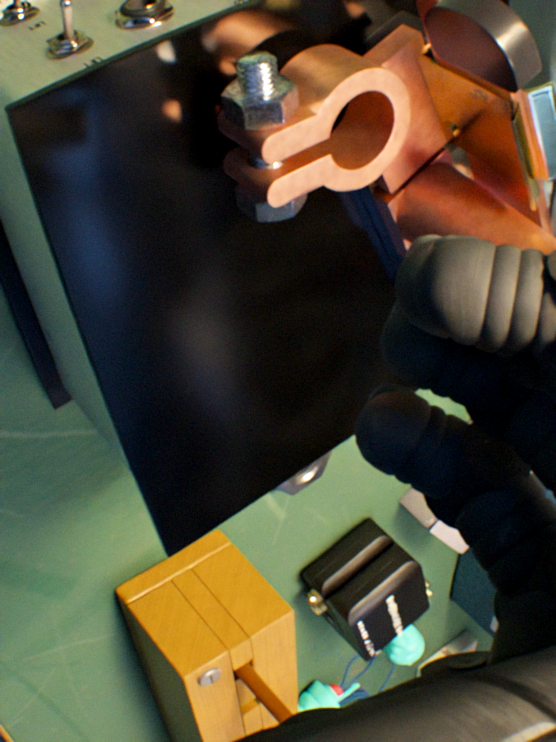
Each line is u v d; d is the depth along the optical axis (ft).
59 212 0.568
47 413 1.035
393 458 0.479
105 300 0.634
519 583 0.453
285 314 0.767
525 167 0.605
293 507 1.494
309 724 0.184
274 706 1.222
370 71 0.571
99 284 0.623
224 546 1.359
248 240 0.692
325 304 0.794
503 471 0.476
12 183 0.694
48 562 1.178
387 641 1.706
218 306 0.711
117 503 1.204
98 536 1.216
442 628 2.348
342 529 1.646
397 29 0.634
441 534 1.663
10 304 0.893
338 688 1.964
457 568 2.124
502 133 0.623
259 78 0.537
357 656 2.052
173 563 1.334
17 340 0.949
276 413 0.836
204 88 0.586
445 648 2.448
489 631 2.115
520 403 0.445
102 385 0.677
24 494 1.080
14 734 1.357
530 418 0.438
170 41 0.548
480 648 2.721
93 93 0.534
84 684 1.402
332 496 1.555
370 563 1.627
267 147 0.553
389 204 0.708
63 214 0.571
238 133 0.568
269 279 0.731
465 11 0.530
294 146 0.567
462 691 0.187
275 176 0.577
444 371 0.451
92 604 1.293
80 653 1.344
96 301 0.629
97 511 1.186
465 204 0.680
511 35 0.526
